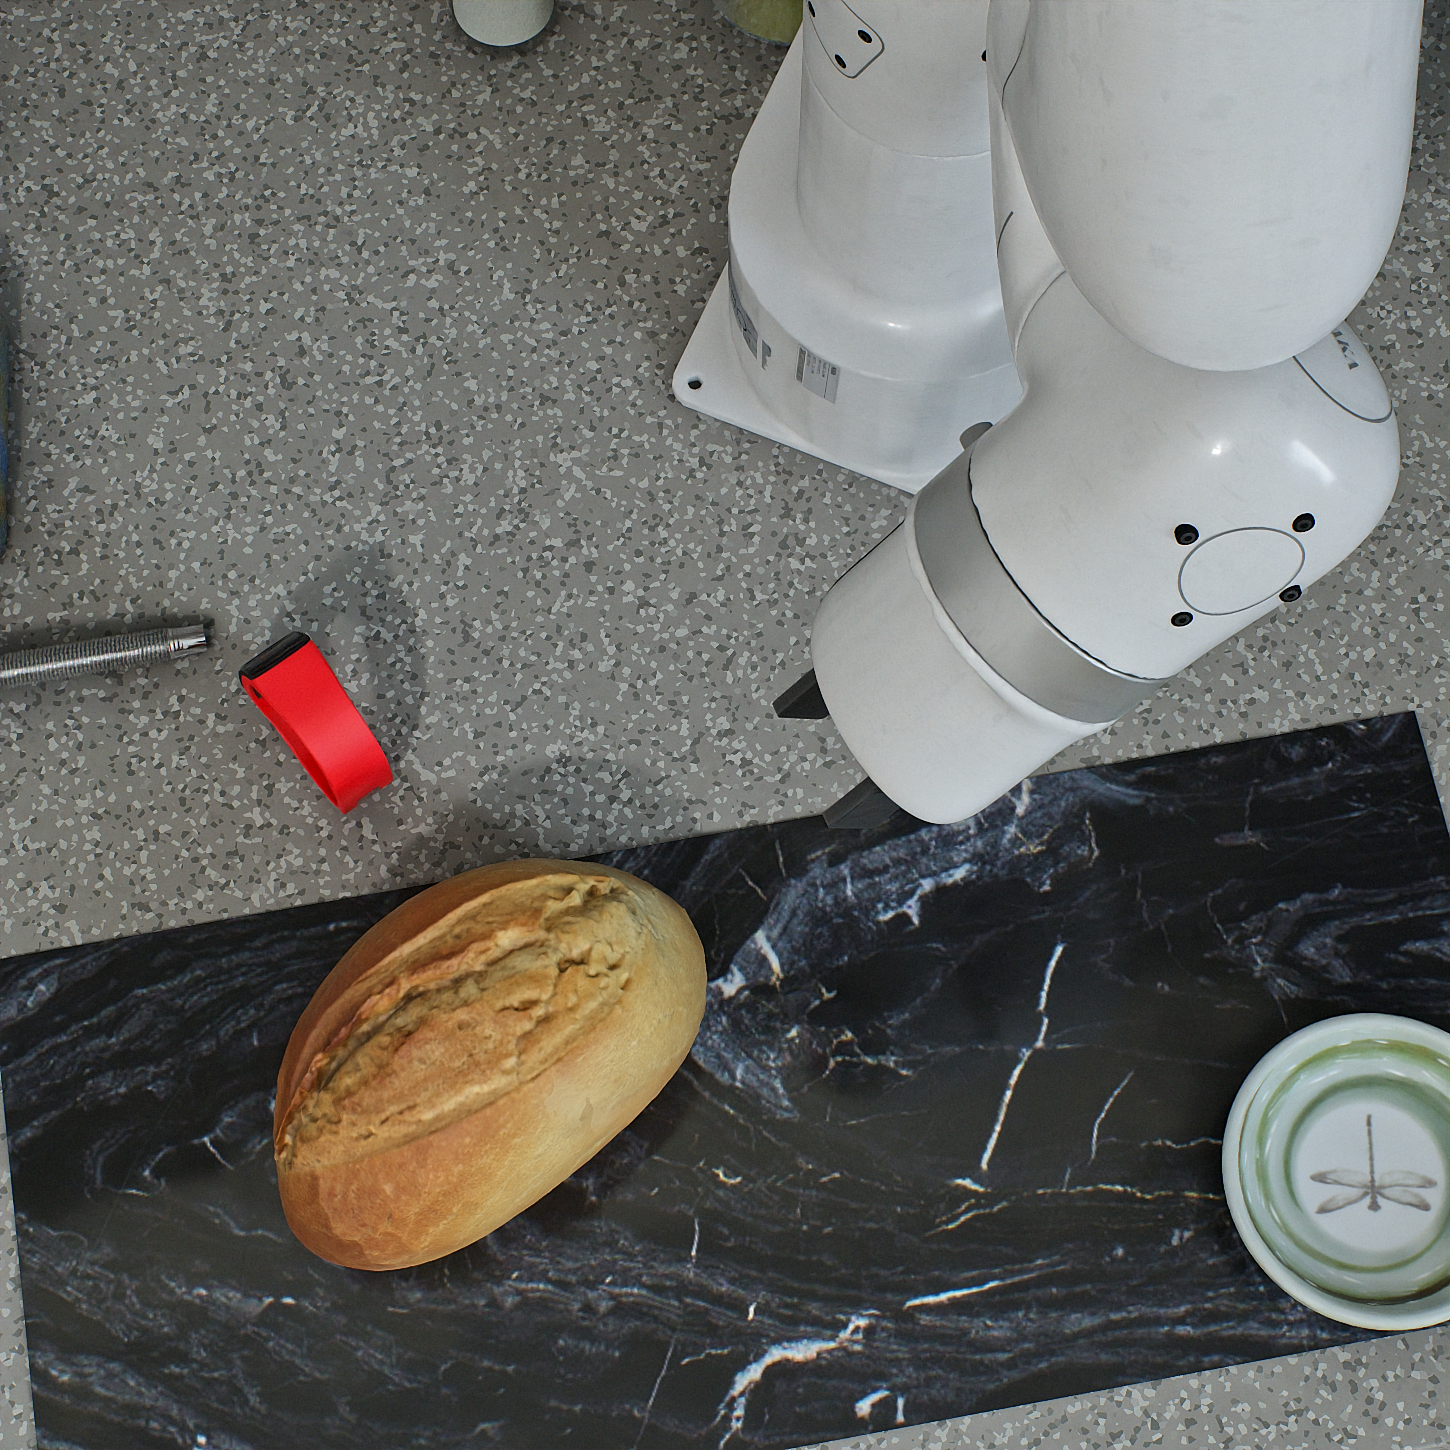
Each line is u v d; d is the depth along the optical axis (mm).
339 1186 828
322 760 874
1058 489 671
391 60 1021
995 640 690
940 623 696
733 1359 866
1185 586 668
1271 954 908
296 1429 860
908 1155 887
